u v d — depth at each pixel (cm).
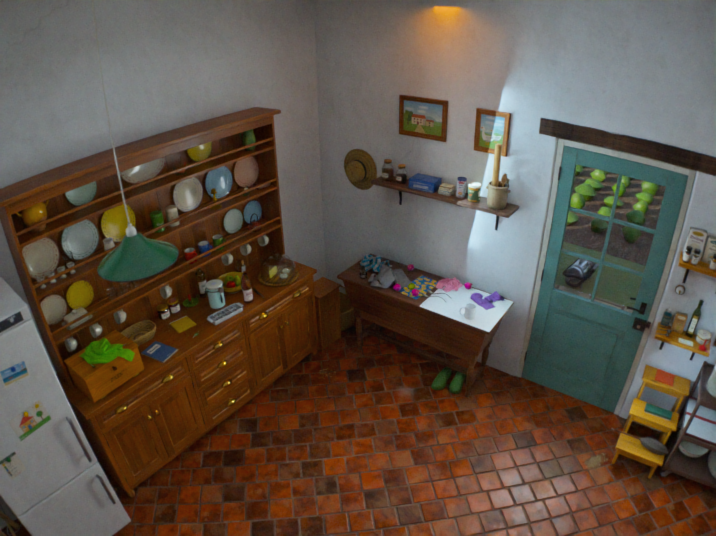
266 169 387.8
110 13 253.0
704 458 312.3
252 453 355.8
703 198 273.5
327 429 377.6
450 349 393.9
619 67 273.4
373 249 465.2
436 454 354.2
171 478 332.0
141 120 297.8
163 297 339.4
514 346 414.0
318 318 441.3
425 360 448.3
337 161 446.1
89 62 254.3
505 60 317.1
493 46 317.5
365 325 497.5
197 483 329.5
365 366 442.7
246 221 399.7
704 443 283.9
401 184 397.0
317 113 434.8
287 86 394.6
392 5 347.1
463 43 329.3
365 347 466.4
